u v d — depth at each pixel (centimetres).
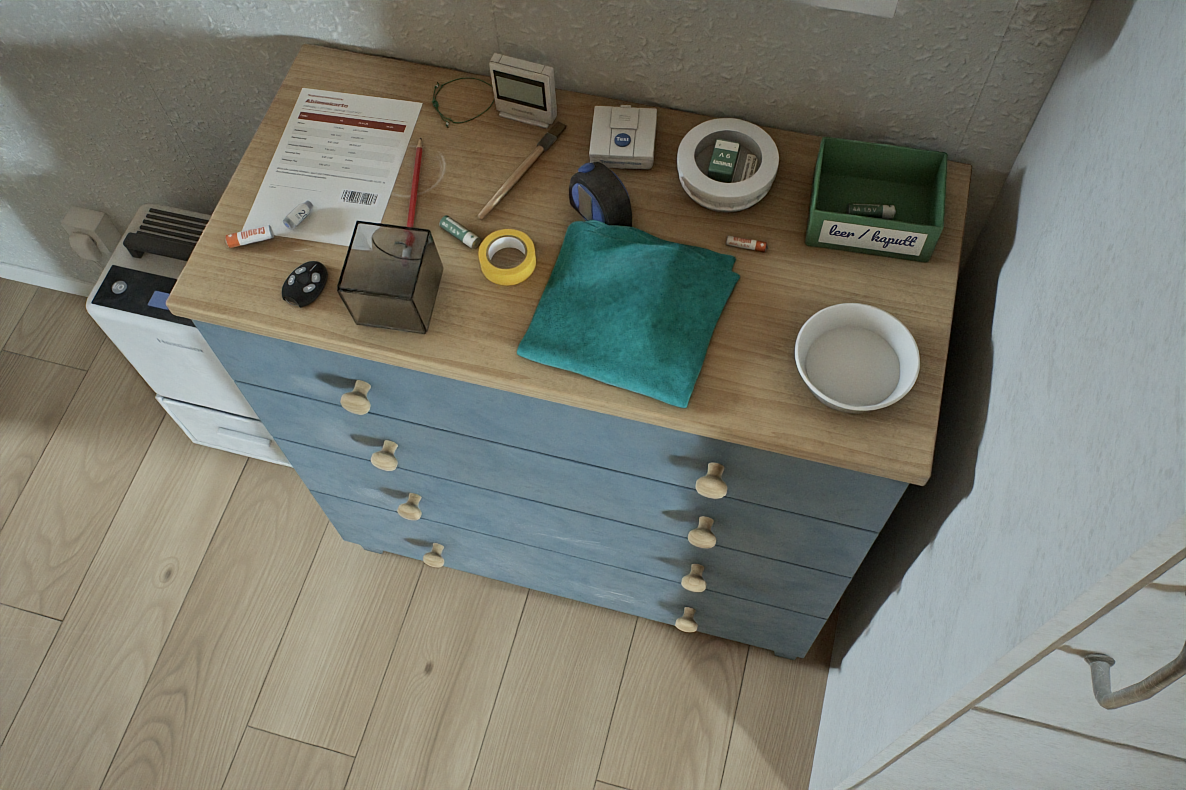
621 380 104.9
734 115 122.2
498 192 116.3
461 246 114.2
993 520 90.4
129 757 173.7
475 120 122.3
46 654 182.1
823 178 116.2
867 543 119.9
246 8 128.4
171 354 162.1
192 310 111.9
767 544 128.3
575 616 181.9
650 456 114.9
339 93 124.9
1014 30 101.9
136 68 144.8
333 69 126.8
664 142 119.8
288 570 187.5
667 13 111.7
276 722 175.4
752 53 113.3
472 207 116.6
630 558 146.6
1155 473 57.6
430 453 131.9
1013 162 116.9
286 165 120.2
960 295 131.8
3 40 147.3
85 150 167.3
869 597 150.2
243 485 195.4
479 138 121.0
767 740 171.4
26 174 179.2
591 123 121.5
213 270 114.0
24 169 177.9
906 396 104.1
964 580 95.9
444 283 112.1
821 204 114.6
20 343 211.2
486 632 181.2
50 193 182.8
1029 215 103.0
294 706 176.6
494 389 110.7
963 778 123.2
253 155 121.1
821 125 119.9
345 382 119.6
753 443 103.7
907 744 110.3
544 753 171.7
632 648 179.0
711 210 115.3
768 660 177.3
